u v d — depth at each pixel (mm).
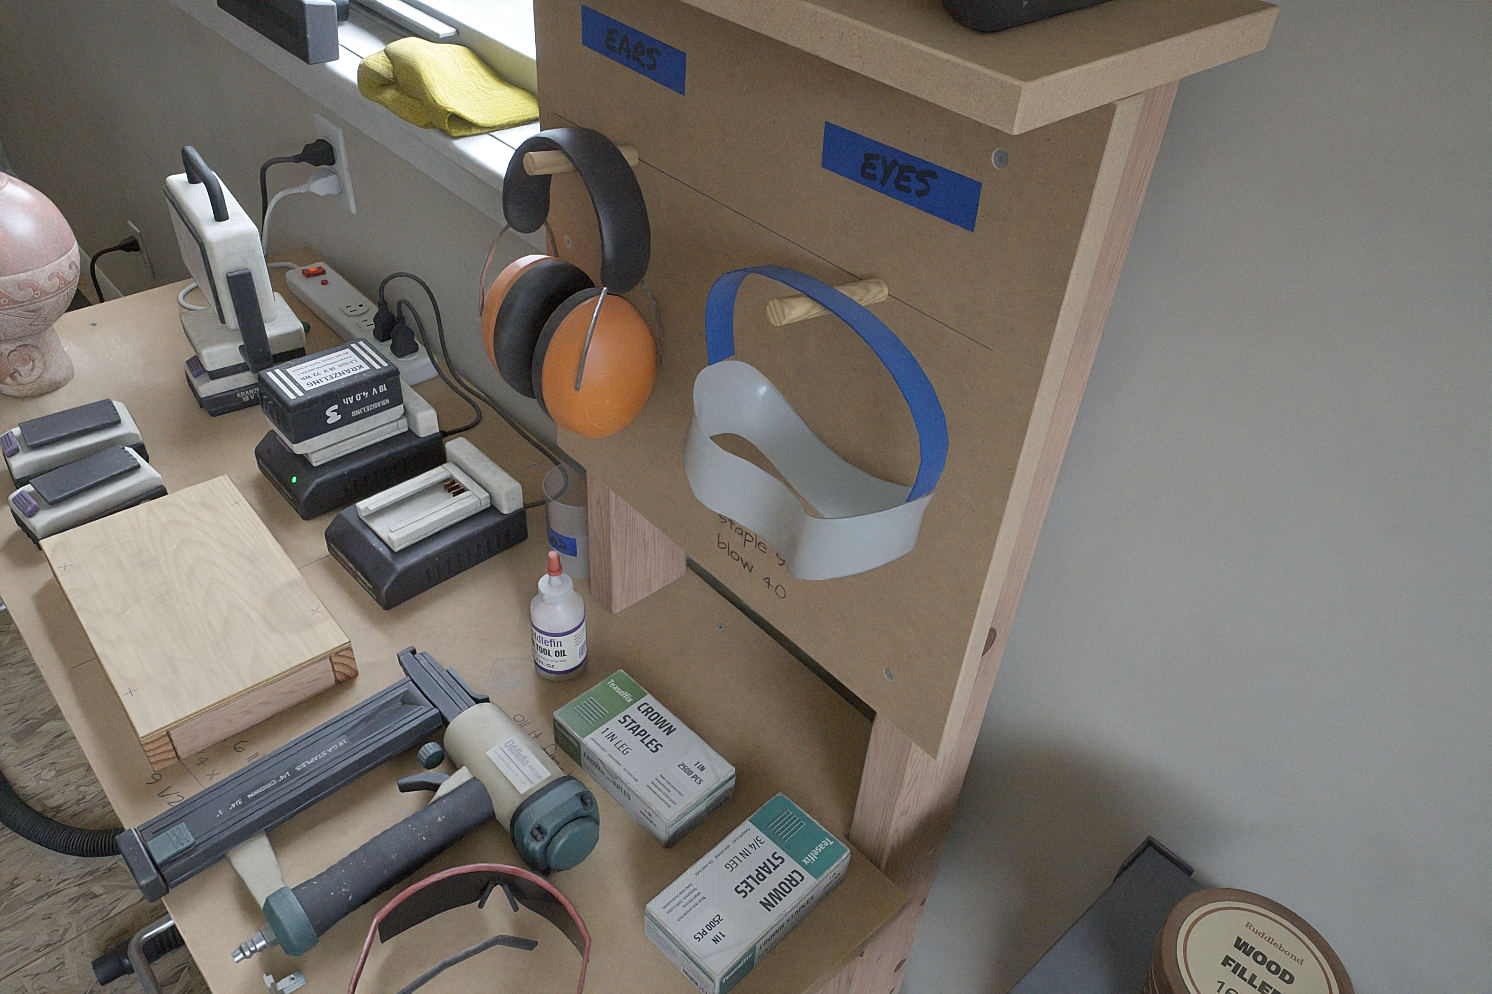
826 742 931
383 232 1386
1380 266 518
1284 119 525
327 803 857
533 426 1280
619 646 1001
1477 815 590
